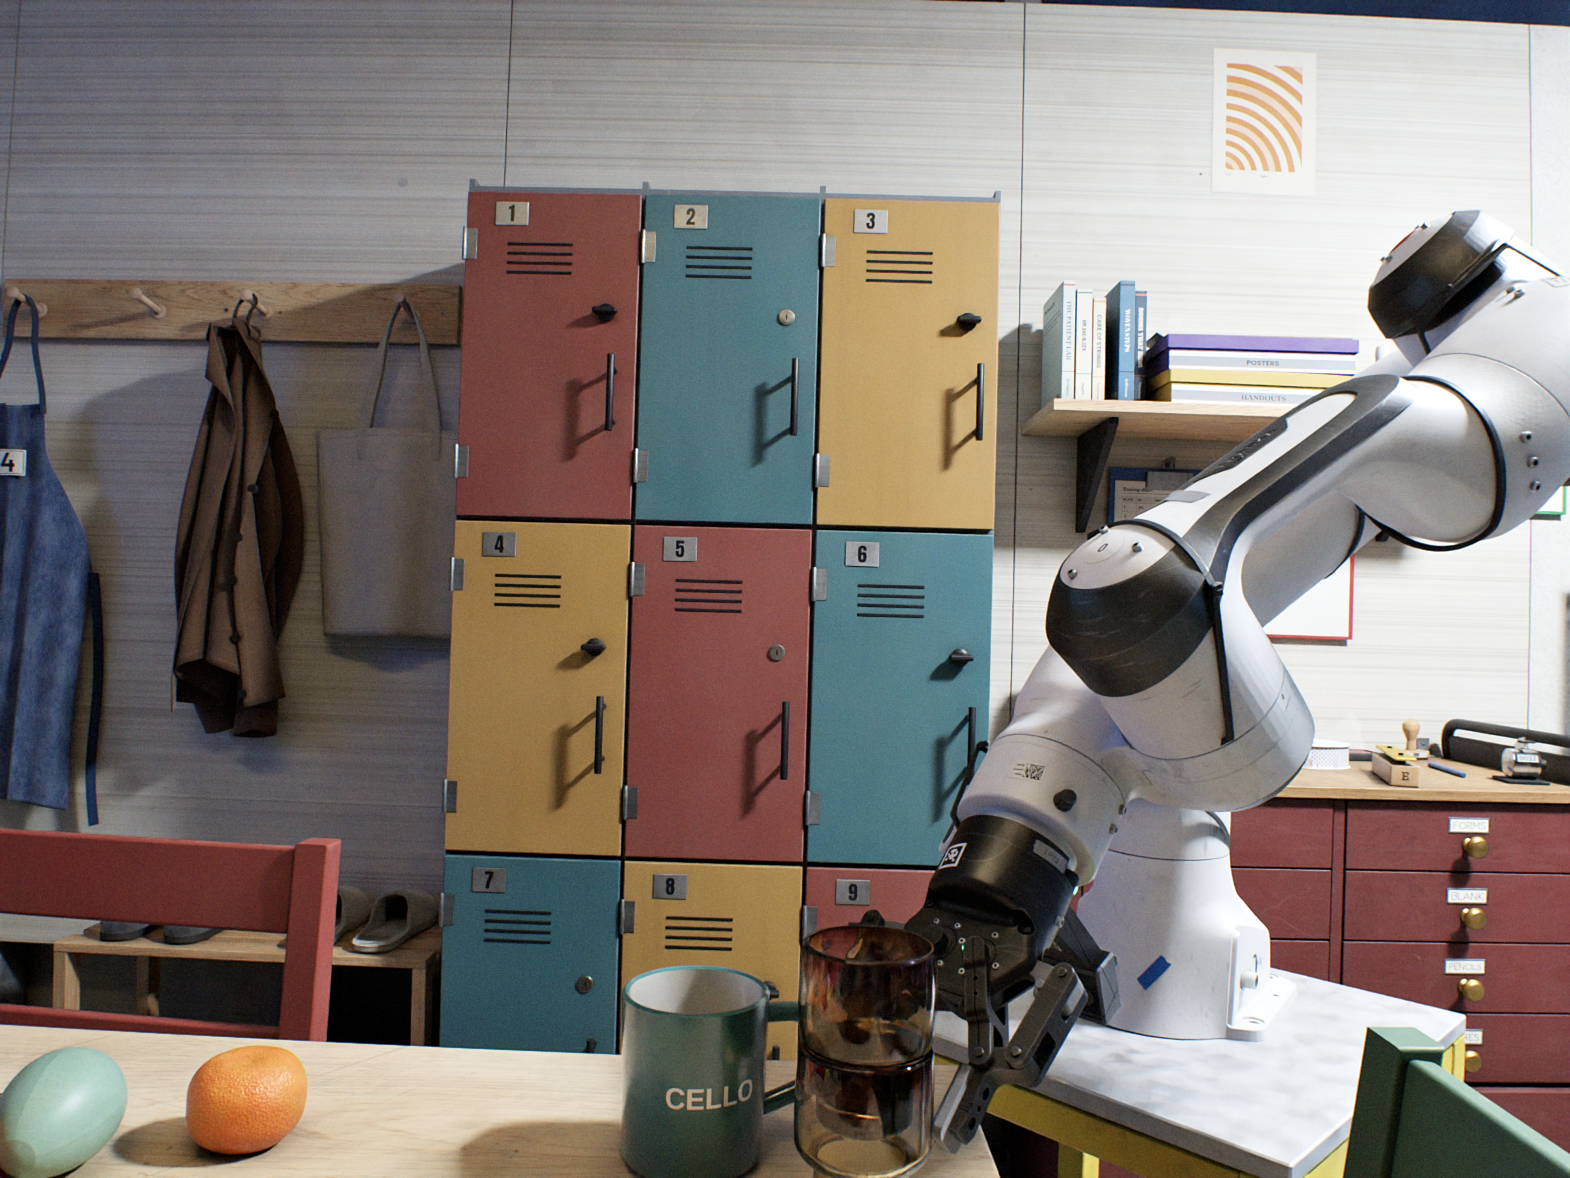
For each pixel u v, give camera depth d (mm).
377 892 2129
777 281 1791
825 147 2150
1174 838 874
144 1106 626
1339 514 832
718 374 1789
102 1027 932
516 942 1772
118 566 2148
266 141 2163
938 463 1782
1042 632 2125
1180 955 868
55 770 2072
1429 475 595
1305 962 1659
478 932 1774
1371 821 1662
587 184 2153
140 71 2169
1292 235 2136
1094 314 1934
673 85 2156
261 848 944
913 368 1785
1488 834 1659
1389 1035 558
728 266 1791
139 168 2165
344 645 2140
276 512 2041
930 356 1786
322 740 2136
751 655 1779
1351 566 2106
